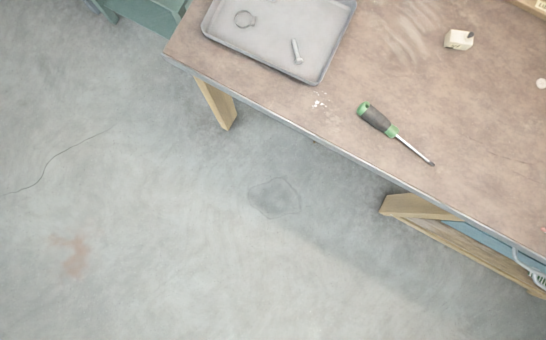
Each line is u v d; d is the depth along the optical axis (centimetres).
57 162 170.5
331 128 83.6
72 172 170.1
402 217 152.1
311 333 163.3
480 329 164.0
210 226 167.9
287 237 167.7
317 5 86.3
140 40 177.1
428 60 85.4
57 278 165.0
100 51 176.4
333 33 85.6
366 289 165.5
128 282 165.0
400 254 167.2
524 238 81.2
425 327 163.9
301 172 170.9
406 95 84.5
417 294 165.4
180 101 174.1
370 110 80.9
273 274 165.9
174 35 85.6
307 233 167.9
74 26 177.6
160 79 175.1
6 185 169.2
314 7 86.2
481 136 83.6
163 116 173.2
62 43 176.7
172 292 164.7
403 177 82.5
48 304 163.8
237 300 164.5
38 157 170.7
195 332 162.9
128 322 163.2
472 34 81.1
